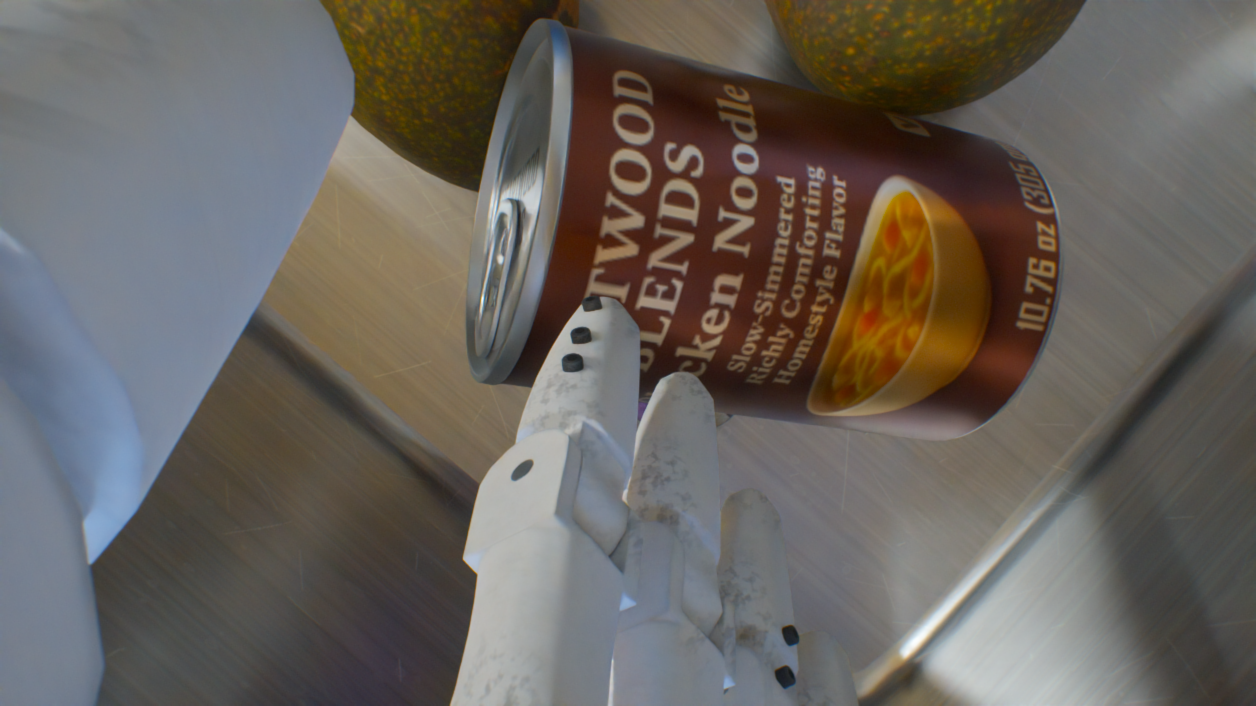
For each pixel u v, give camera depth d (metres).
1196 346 0.263
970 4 0.193
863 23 0.198
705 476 0.126
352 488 0.238
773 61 0.271
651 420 0.134
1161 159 0.266
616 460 0.108
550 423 0.106
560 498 0.091
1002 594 0.259
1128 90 0.266
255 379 0.250
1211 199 0.266
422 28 0.204
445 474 0.279
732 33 0.272
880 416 0.210
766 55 0.271
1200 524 0.211
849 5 0.198
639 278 0.173
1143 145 0.266
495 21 0.209
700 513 0.119
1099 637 0.213
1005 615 0.251
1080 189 0.268
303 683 0.165
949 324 0.194
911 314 0.191
